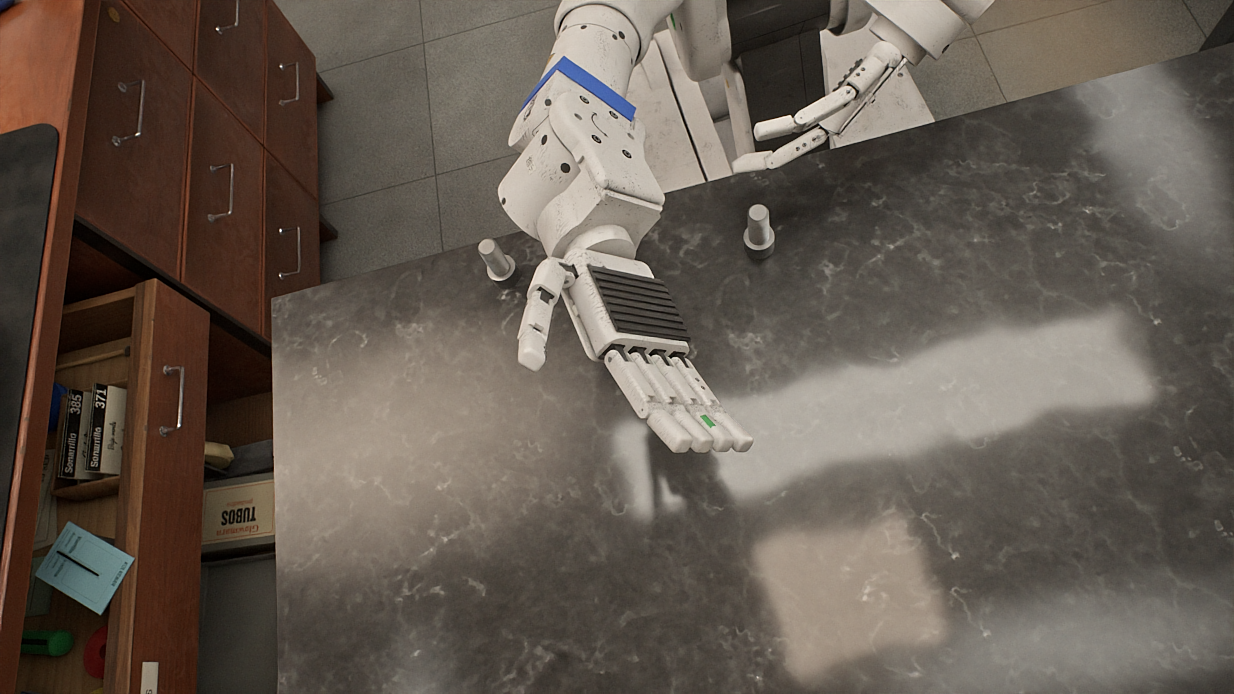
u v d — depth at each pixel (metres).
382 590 0.747
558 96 0.604
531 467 0.766
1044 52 1.640
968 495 0.684
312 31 2.059
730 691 0.661
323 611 0.750
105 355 1.152
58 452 1.057
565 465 0.760
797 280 0.787
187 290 1.161
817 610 0.672
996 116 0.814
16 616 0.768
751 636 0.674
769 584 0.687
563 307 0.823
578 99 0.610
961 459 0.696
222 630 1.352
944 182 0.797
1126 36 1.619
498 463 0.773
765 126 0.628
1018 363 0.717
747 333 0.776
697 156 1.281
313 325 0.872
